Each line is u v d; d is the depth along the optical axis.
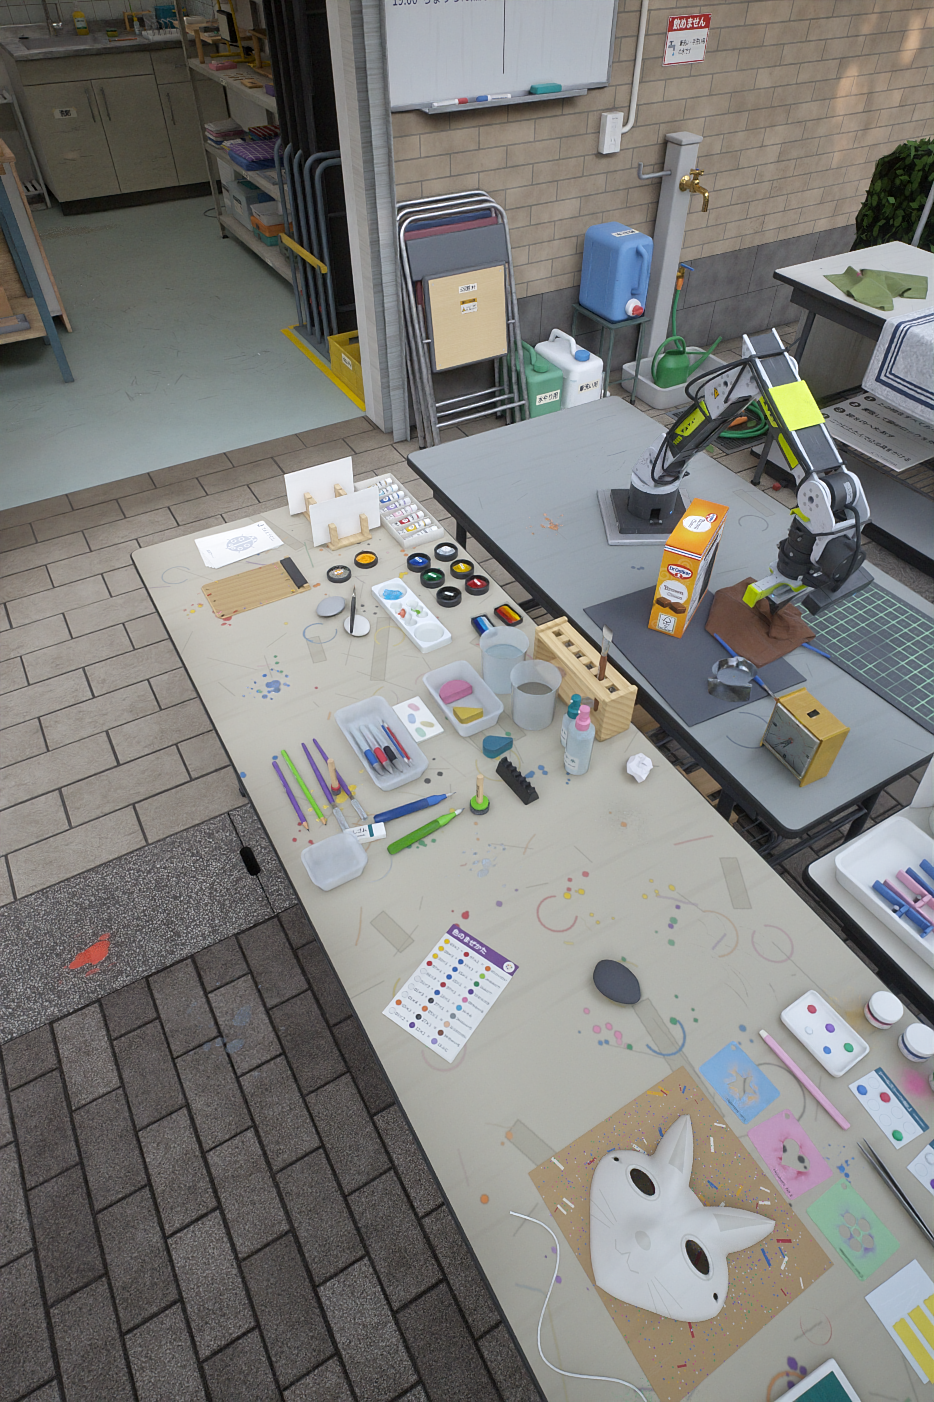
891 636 1.422
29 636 2.527
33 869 1.954
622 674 1.372
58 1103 1.591
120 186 5.377
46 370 3.801
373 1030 0.989
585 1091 0.942
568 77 2.859
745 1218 0.835
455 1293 1.387
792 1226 0.850
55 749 2.217
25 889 1.917
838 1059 0.964
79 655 2.469
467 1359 1.325
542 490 1.745
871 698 1.323
